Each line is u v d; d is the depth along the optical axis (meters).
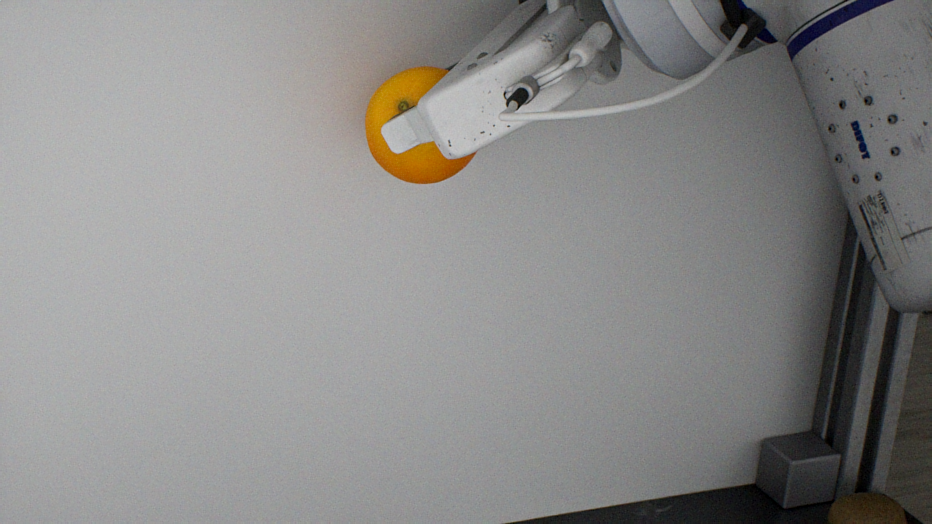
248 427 1.246
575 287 1.288
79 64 1.110
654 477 1.376
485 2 1.182
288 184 1.186
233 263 1.195
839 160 0.971
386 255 1.229
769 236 1.325
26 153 1.121
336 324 1.237
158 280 1.182
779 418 1.393
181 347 1.206
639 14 1.015
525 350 1.295
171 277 1.184
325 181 1.194
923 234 0.937
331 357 1.246
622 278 1.298
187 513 1.256
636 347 1.325
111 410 1.207
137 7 1.108
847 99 0.957
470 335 1.275
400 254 1.232
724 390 1.366
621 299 1.304
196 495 1.253
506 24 1.116
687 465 1.382
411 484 1.307
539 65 1.002
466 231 1.242
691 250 1.308
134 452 1.225
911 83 0.936
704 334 1.340
